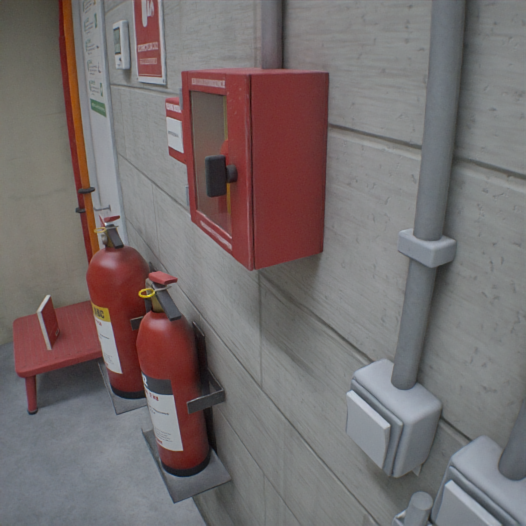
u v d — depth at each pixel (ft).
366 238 1.237
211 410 3.106
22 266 7.552
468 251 0.934
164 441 2.951
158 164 2.953
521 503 0.785
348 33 1.100
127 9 2.948
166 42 2.340
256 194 1.240
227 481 3.065
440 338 1.061
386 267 1.188
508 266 0.849
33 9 6.123
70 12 4.622
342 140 1.232
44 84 6.659
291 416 1.940
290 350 1.806
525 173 0.770
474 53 0.799
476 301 0.940
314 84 1.200
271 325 1.914
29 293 7.787
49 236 7.623
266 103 1.152
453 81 0.804
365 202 1.207
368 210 1.203
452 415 1.068
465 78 0.835
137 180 3.627
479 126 0.836
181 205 2.679
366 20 1.032
